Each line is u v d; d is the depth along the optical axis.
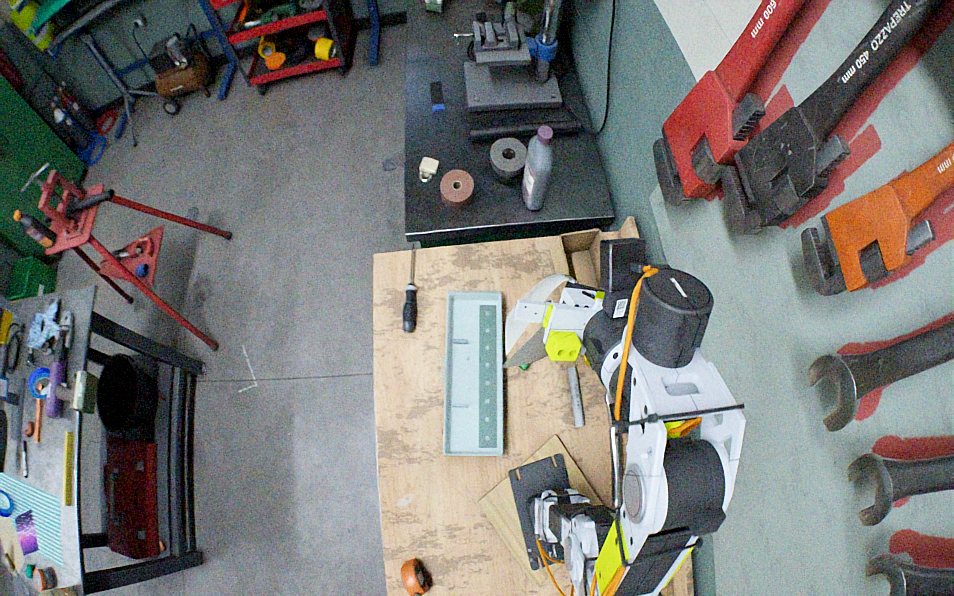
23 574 0.577
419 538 0.765
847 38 0.255
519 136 1.166
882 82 0.224
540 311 0.406
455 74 1.257
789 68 0.358
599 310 0.394
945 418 0.171
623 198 1.035
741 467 0.517
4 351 0.764
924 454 0.191
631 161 0.957
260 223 2.038
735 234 0.529
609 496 0.795
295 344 1.812
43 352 0.873
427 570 0.741
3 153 1.255
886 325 0.257
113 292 1.883
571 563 0.406
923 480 0.164
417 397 0.870
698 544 0.264
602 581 0.307
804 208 0.376
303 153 2.199
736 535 0.509
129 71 2.206
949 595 0.098
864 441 0.278
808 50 0.318
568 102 1.220
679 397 0.253
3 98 1.181
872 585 0.219
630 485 0.260
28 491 0.704
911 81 0.187
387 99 2.336
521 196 1.093
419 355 0.902
